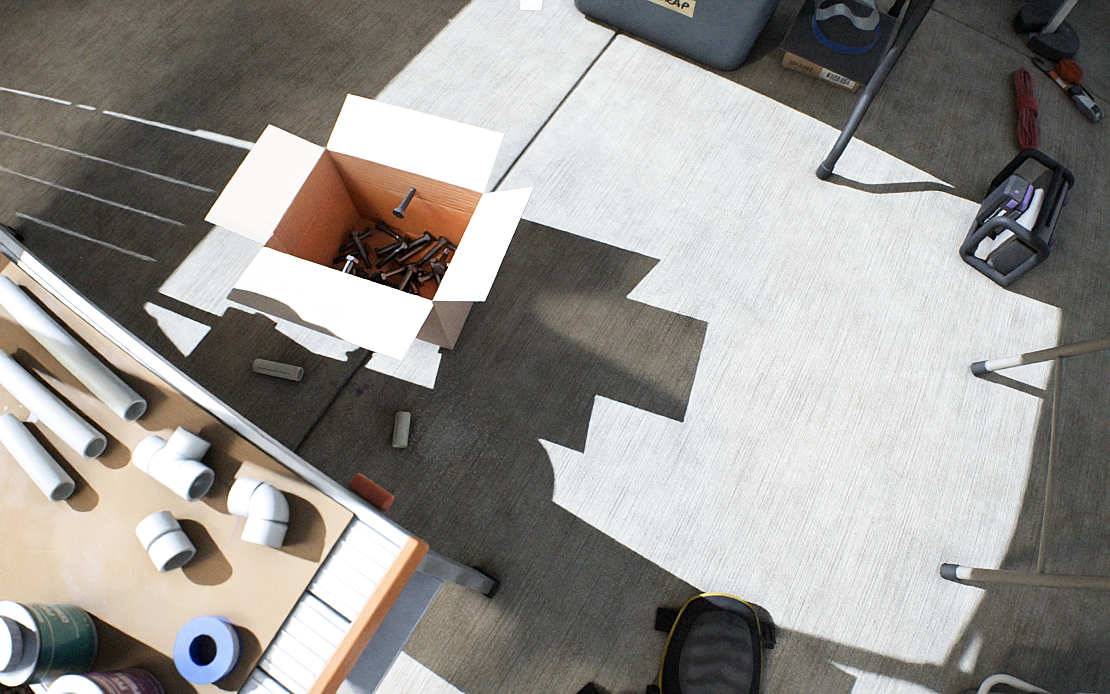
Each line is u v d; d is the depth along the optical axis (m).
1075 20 1.591
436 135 1.017
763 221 1.243
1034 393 1.093
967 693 0.860
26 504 0.497
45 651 0.388
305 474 0.521
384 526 0.505
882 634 0.920
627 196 1.264
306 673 0.456
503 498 1.007
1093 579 0.717
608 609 0.938
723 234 1.228
